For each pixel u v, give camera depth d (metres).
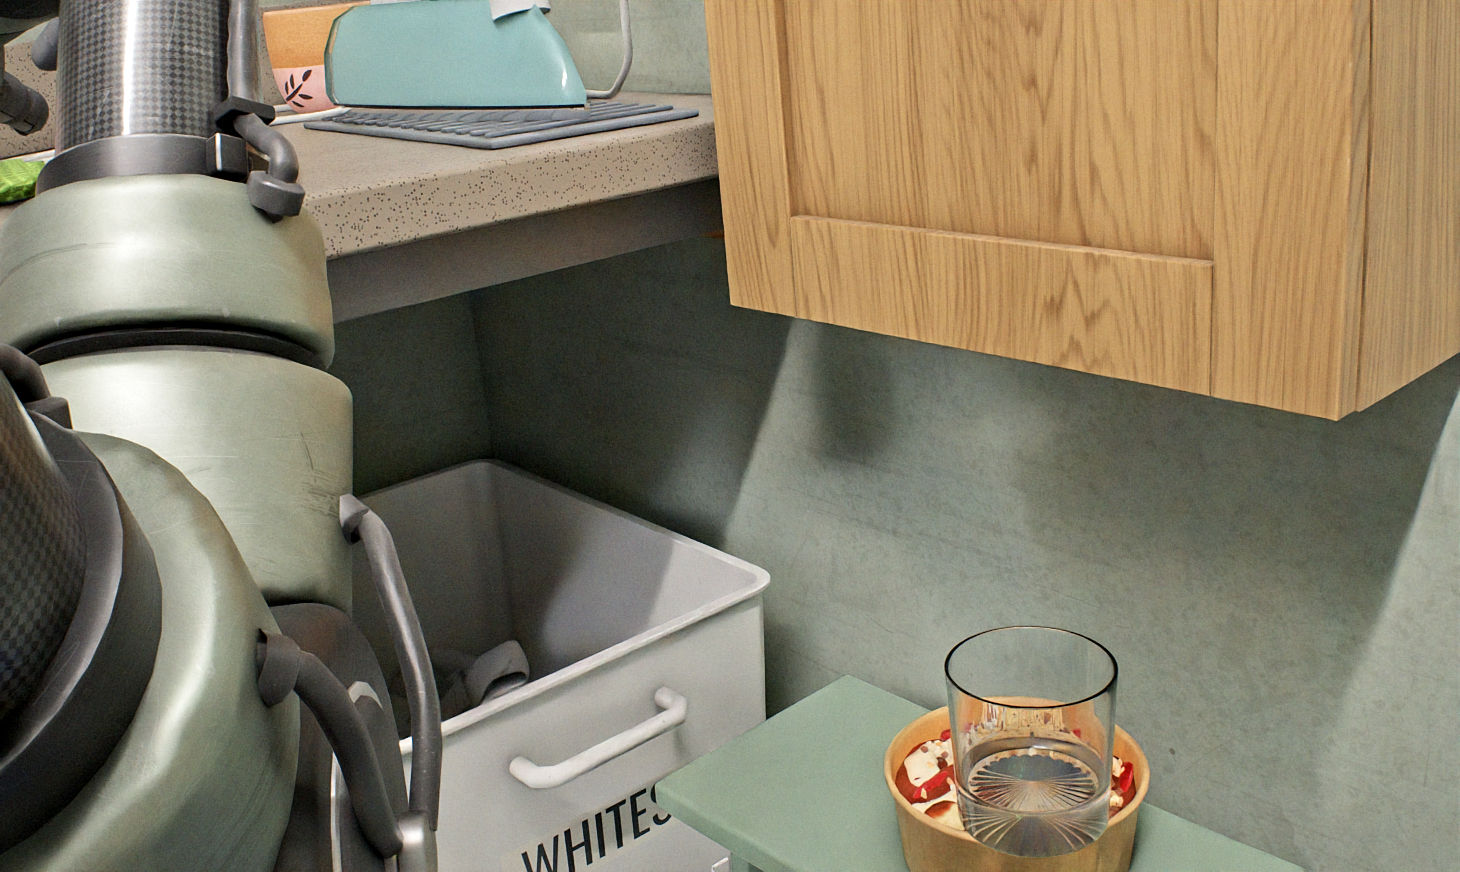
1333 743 0.784
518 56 0.861
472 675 1.145
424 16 0.918
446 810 0.893
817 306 0.794
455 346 1.398
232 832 0.200
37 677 0.173
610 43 1.110
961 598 0.982
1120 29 0.608
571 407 1.309
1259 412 0.764
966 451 0.939
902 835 0.793
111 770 0.183
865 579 1.055
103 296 0.288
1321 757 0.792
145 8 0.317
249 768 0.202
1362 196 0.552
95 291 0.288
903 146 0.722
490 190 0.755
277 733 0.213
